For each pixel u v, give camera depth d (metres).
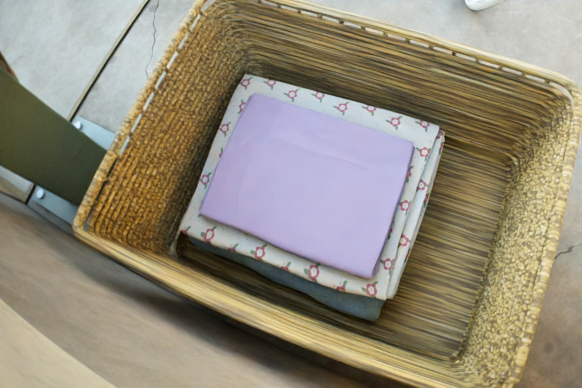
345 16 0.526
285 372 0.441
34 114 0.511
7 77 0.452
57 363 0.176
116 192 0.492
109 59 0.806
